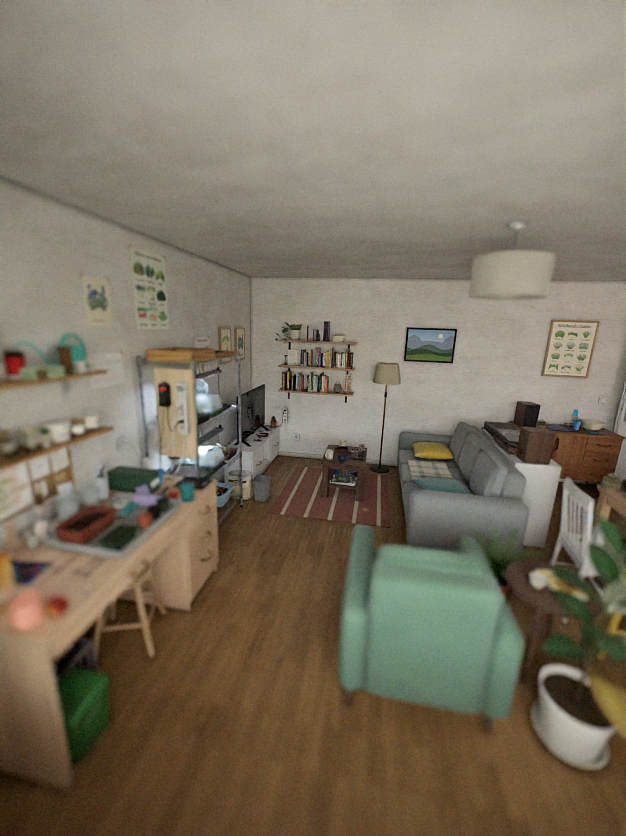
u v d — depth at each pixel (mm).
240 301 4478
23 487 1829
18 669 1326
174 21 751
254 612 2373
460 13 709
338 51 818
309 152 1297
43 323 1881
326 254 3113
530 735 1701
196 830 1345
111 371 2388
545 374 4369
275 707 1788
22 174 1586
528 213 1875
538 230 2177
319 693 1863
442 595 1521
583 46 780
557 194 1608
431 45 791
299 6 706
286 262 3575
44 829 1335
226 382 4242
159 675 1930
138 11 730
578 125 1074
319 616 2358
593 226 2061
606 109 994
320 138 1198
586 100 959
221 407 3152
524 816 1415
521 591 1930
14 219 1696
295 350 4731
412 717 1763
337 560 2931
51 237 1890
